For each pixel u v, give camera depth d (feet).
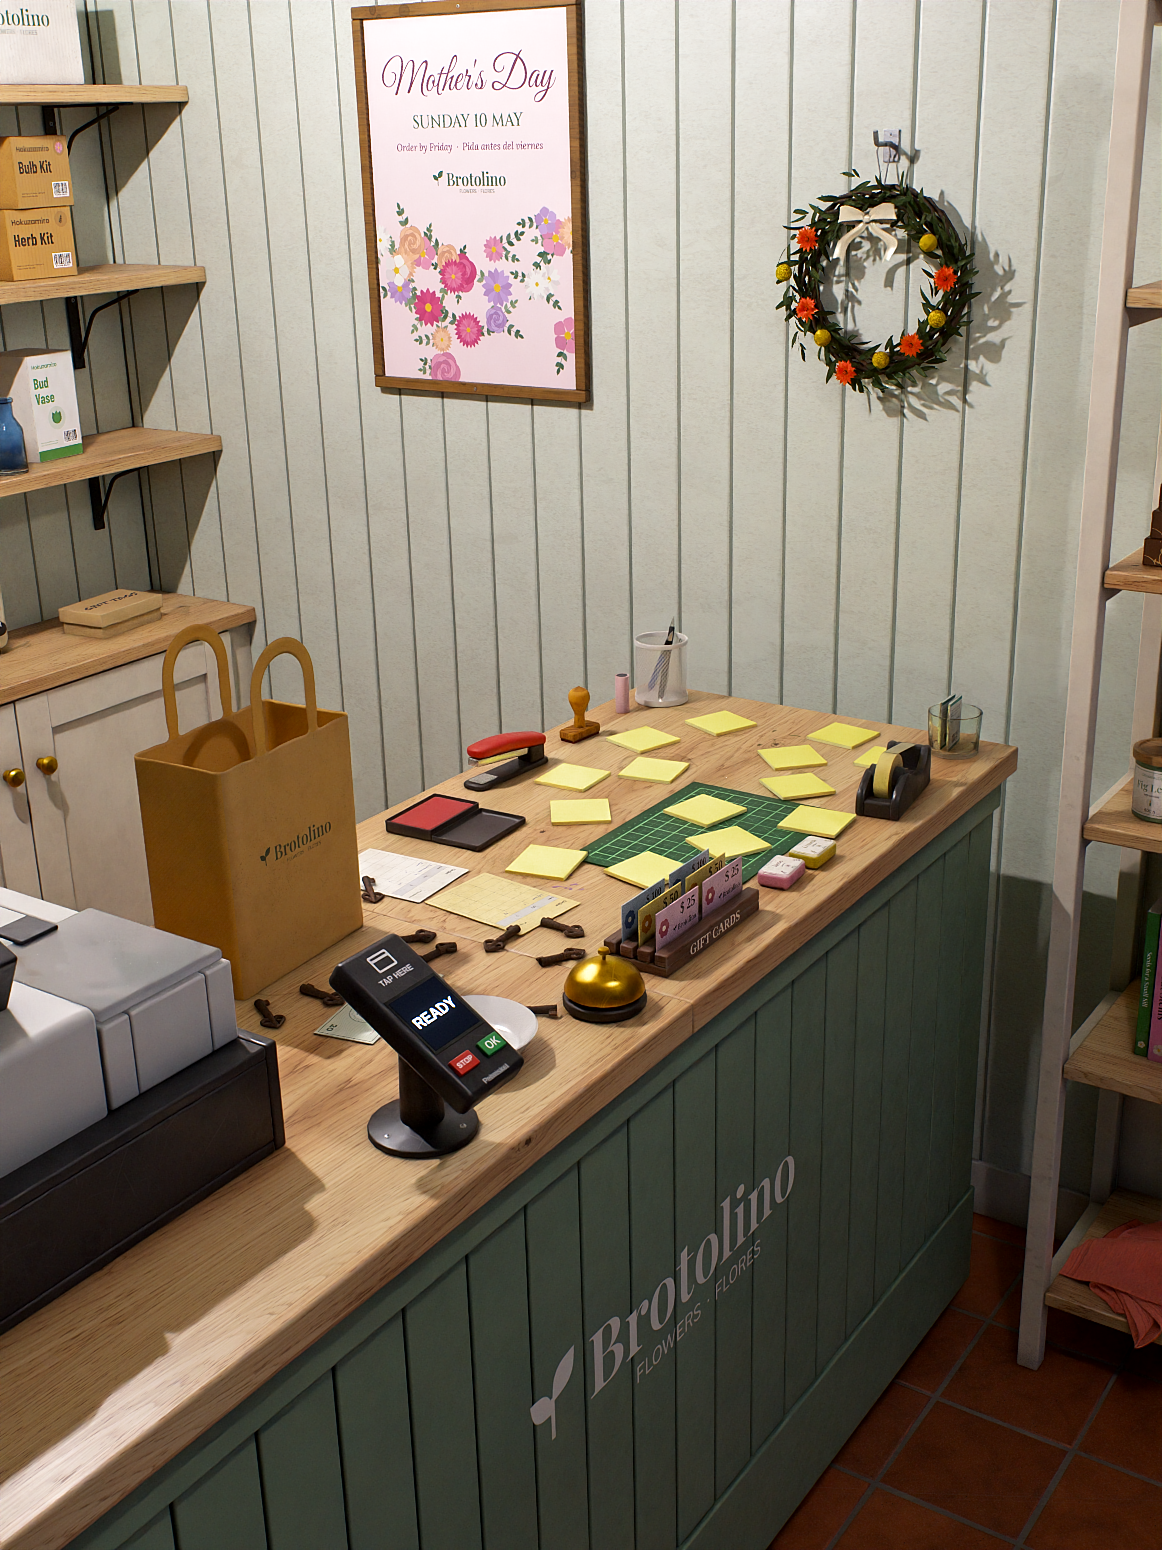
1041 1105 8.076
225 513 11.493
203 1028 4.828
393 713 11.192
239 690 11.715
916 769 7.551
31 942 5.001
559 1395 5.683
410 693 11.056
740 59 8.545
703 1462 6.736
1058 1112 8.050
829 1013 6.983
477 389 9.960
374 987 4.928
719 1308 6.606
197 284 11.017
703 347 9.140
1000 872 9.106
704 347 9.137
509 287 9.664
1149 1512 7.684
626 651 10.013
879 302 8.524
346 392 10.594
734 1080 6.360
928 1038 7.995
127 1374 4.143
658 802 7.539
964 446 8.504
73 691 10.462
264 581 11.482
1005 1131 9.566
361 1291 4.544
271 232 10.545
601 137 9.101
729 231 8.857
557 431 9.815
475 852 7.068
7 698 10.043
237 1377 4.185
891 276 8.450
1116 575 7.132
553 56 9.075
